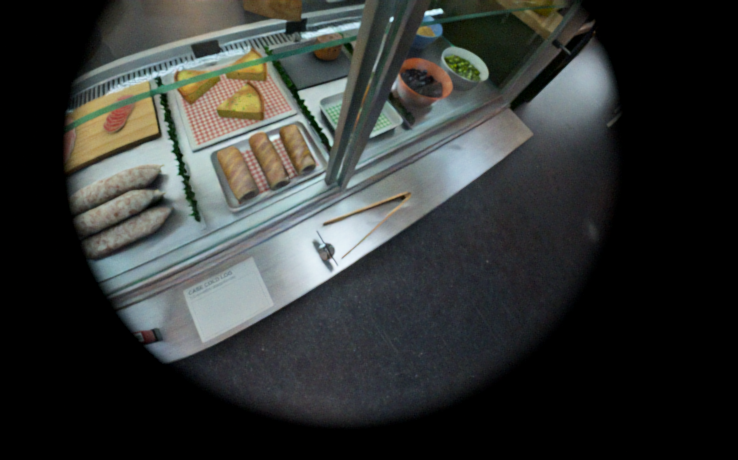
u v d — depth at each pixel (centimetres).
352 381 85.6
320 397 80.8
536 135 177.0
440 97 74.7
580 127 195.5
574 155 174.4
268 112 63.9
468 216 132.0
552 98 208.7
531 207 141.9
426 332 99.1
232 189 49.5
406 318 101.2
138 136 53.3
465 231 127.0
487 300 109.7
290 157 55.9
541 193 148.9
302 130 63.1
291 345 89.4
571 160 170.7
